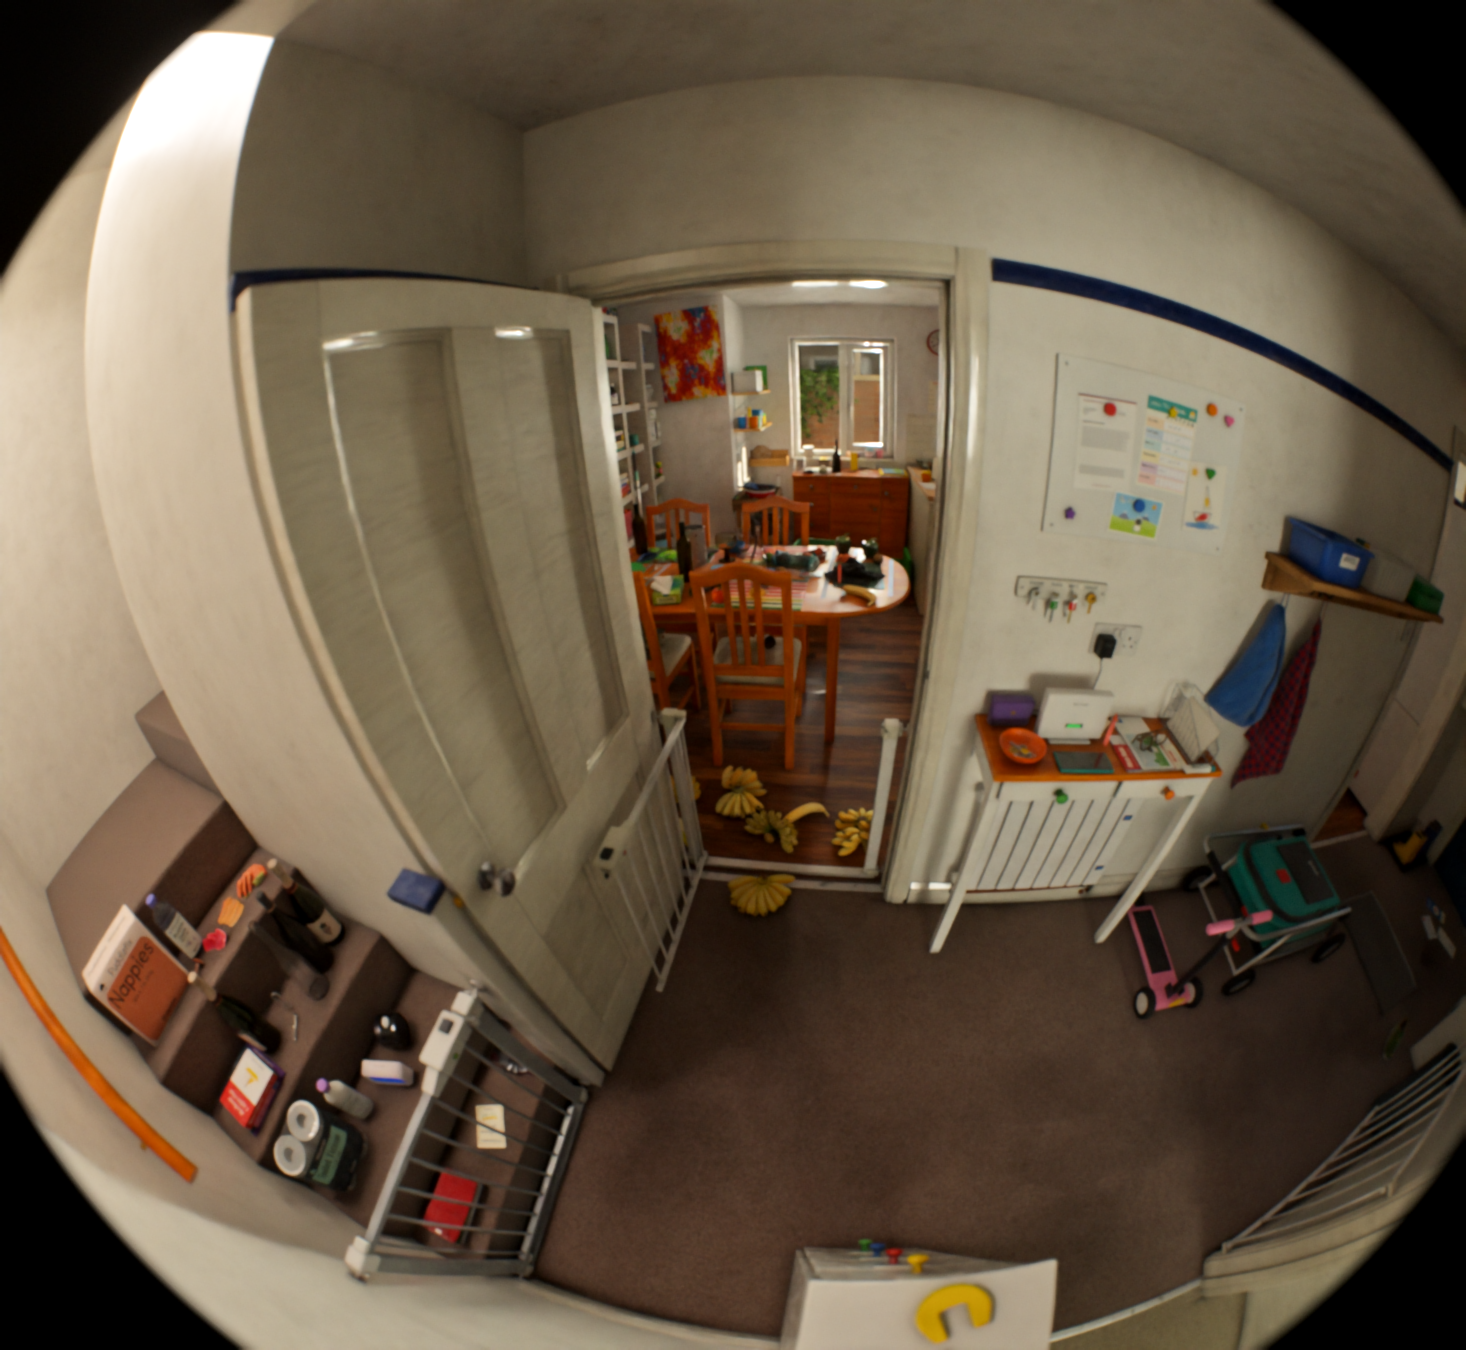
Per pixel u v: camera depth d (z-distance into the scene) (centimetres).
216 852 84.4
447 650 69.9
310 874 97.0
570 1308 49.4
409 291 46.6
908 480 413.2
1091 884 152.5
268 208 25.1
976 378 87.0
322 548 44.9
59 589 55.6
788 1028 136.4
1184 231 56.6
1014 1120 99.2
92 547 68.8
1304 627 95.8
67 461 47.6
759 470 470.7
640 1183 92.4
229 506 41.7
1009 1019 128.7
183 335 28.3
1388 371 46.7
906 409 418.7
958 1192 83.6
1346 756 112.2
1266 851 122.2
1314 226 36.4
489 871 77.8
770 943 164.1
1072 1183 75.9
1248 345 64.9
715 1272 69.0
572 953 108.1
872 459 445.8
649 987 149.9
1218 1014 104.8
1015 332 81.5
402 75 28.8
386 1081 80.3
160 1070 33.4
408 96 33.4
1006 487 99.2
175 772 97.2
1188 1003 110.3
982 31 31.2
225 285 25.7
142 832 72.9
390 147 37.8
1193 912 143.8
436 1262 38.4
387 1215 36.0
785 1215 84.4
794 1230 80.2
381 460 52.2
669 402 366.4
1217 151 36.5
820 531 451.6
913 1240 73.2
